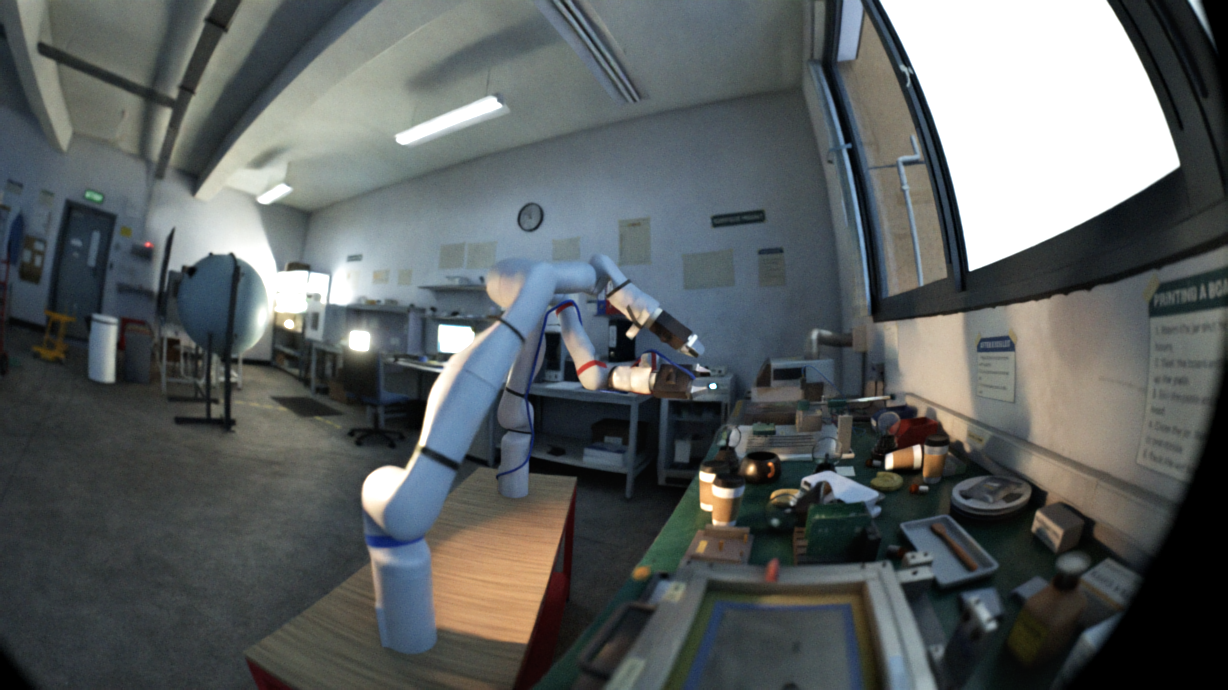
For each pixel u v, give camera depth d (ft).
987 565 0.484
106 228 11.738
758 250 9.138
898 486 1.619
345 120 12.249
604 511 6.557
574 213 12.351
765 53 8.252
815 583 0.836
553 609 2.982
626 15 7.715
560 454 8.516
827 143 7.527
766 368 5.399
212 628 1.521
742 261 9.308
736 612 0.856
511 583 1.937
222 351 8.763
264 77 9.324
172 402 7.908
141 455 4.198
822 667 0.443
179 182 15.530
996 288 1.588
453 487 7.460
